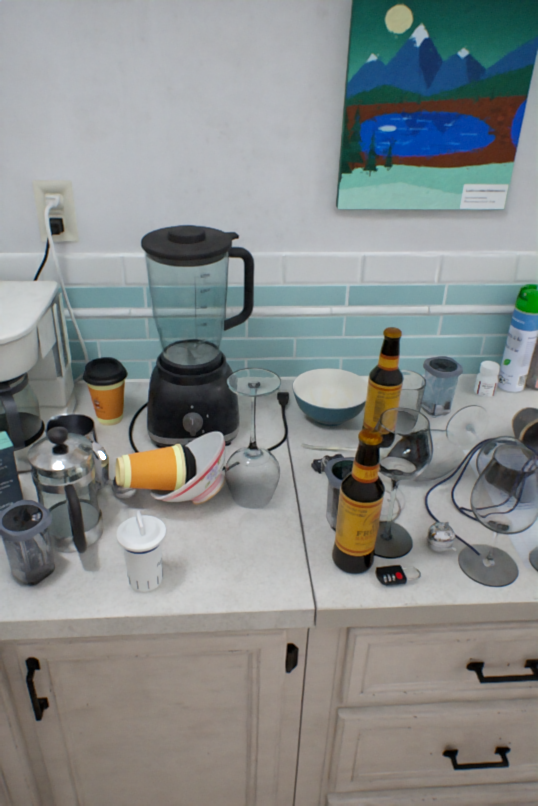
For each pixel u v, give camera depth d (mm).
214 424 1217
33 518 931
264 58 1154
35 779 1182
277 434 1297
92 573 989
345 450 1258
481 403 1407
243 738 1144
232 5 1110
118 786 1194
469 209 1316
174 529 1070
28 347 1104
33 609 931
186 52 1141
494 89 1185
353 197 1267
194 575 990
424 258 1351
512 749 1216
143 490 1149
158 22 1116
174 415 1202
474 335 1453
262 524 1084
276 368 1461
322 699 1122
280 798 1272
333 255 1337
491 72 1170
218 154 1231
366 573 1000
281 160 1244
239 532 1068
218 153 1230
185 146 1220
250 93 1181
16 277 1315
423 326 1431
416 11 1114
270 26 1129
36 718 1017
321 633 1035
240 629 954
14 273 1310
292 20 1127
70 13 1101
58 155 1213
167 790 1211
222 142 1221
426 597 964
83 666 1020
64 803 1196
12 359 1084
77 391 1414
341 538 974
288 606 945
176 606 941
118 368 1280
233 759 1174
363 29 1122
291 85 1179
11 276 1313
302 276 1353
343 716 1125
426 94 1182
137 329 1391
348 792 1275
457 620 974
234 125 1207
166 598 952
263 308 1387
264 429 1310
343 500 941
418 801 1272
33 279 1319
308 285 1366
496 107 1201
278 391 1435
